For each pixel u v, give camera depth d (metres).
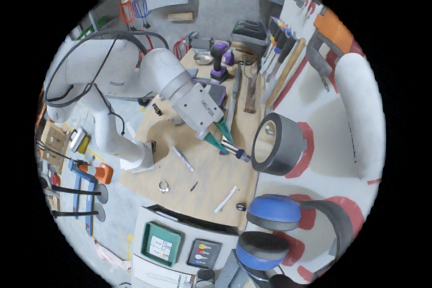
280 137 0.157
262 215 0.122
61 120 0.095
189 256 0.327
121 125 1.566
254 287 0.089
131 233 1.008
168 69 0.186
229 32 0.833
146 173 0.480
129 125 1.566
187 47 1.094
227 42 0.481
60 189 0.413
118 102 1.740
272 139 0.247
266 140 0.249
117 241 0.908
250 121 0.583
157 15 0.692
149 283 0.220
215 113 0.260
